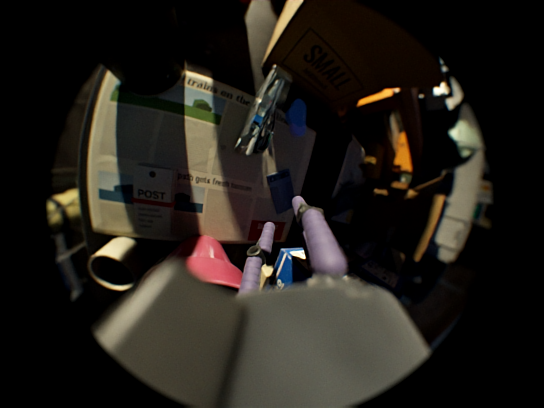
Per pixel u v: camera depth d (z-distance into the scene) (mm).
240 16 97
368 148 342
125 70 53
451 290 1114
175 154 147
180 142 145
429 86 68
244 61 141
